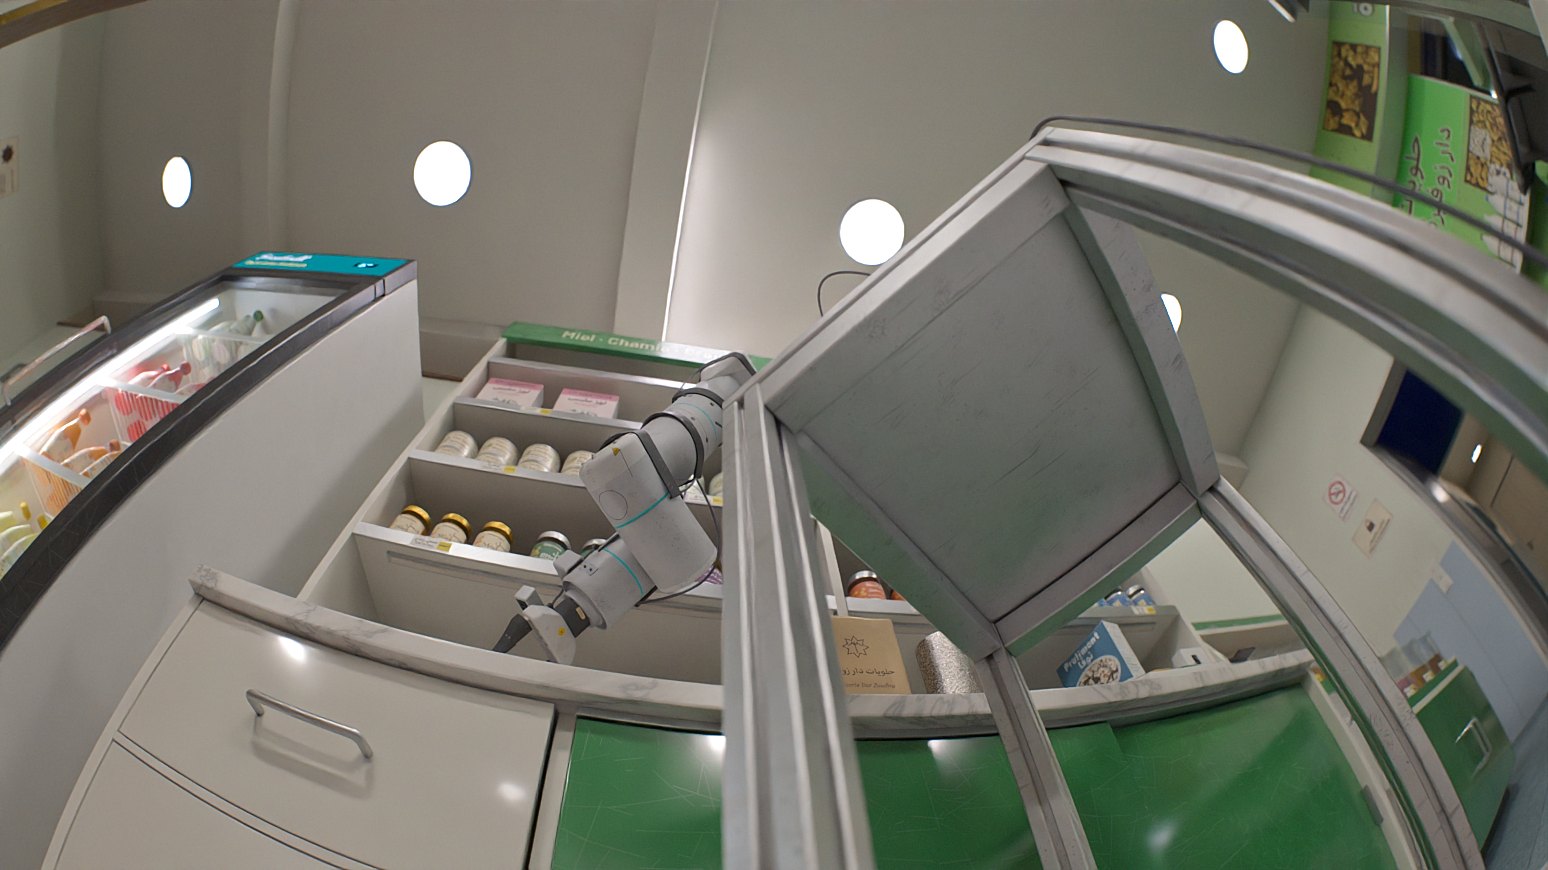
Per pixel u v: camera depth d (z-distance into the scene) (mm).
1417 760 147
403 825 404
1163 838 487
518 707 561
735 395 472
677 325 2658
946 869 463
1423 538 1427
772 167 2318
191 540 654
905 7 1963
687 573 760
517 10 1930
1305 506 2412
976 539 544
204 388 699
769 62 2097
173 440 604
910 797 543
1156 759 605
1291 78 1845
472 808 444
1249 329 2648
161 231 2184
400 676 550
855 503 470
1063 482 514
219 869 272
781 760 190
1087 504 529
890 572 510
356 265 1317
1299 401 2548
